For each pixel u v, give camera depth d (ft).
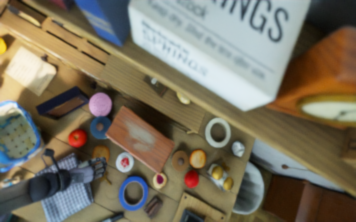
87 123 3.125
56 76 3.134
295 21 0.935
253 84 0.869
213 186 3.310
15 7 2.748
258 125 1.153
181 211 3.141
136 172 3.153
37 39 2.743
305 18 1.281
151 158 2.375
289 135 1.174
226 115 1.131
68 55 2.778
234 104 1.136
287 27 0.926
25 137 2.977
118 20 0.951
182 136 3.322
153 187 3.167
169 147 2.420
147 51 1.102
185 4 0.862
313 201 4.669
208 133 3.310
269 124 1.163
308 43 1.259
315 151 1.187
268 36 0.906
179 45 0.882
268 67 0.889
